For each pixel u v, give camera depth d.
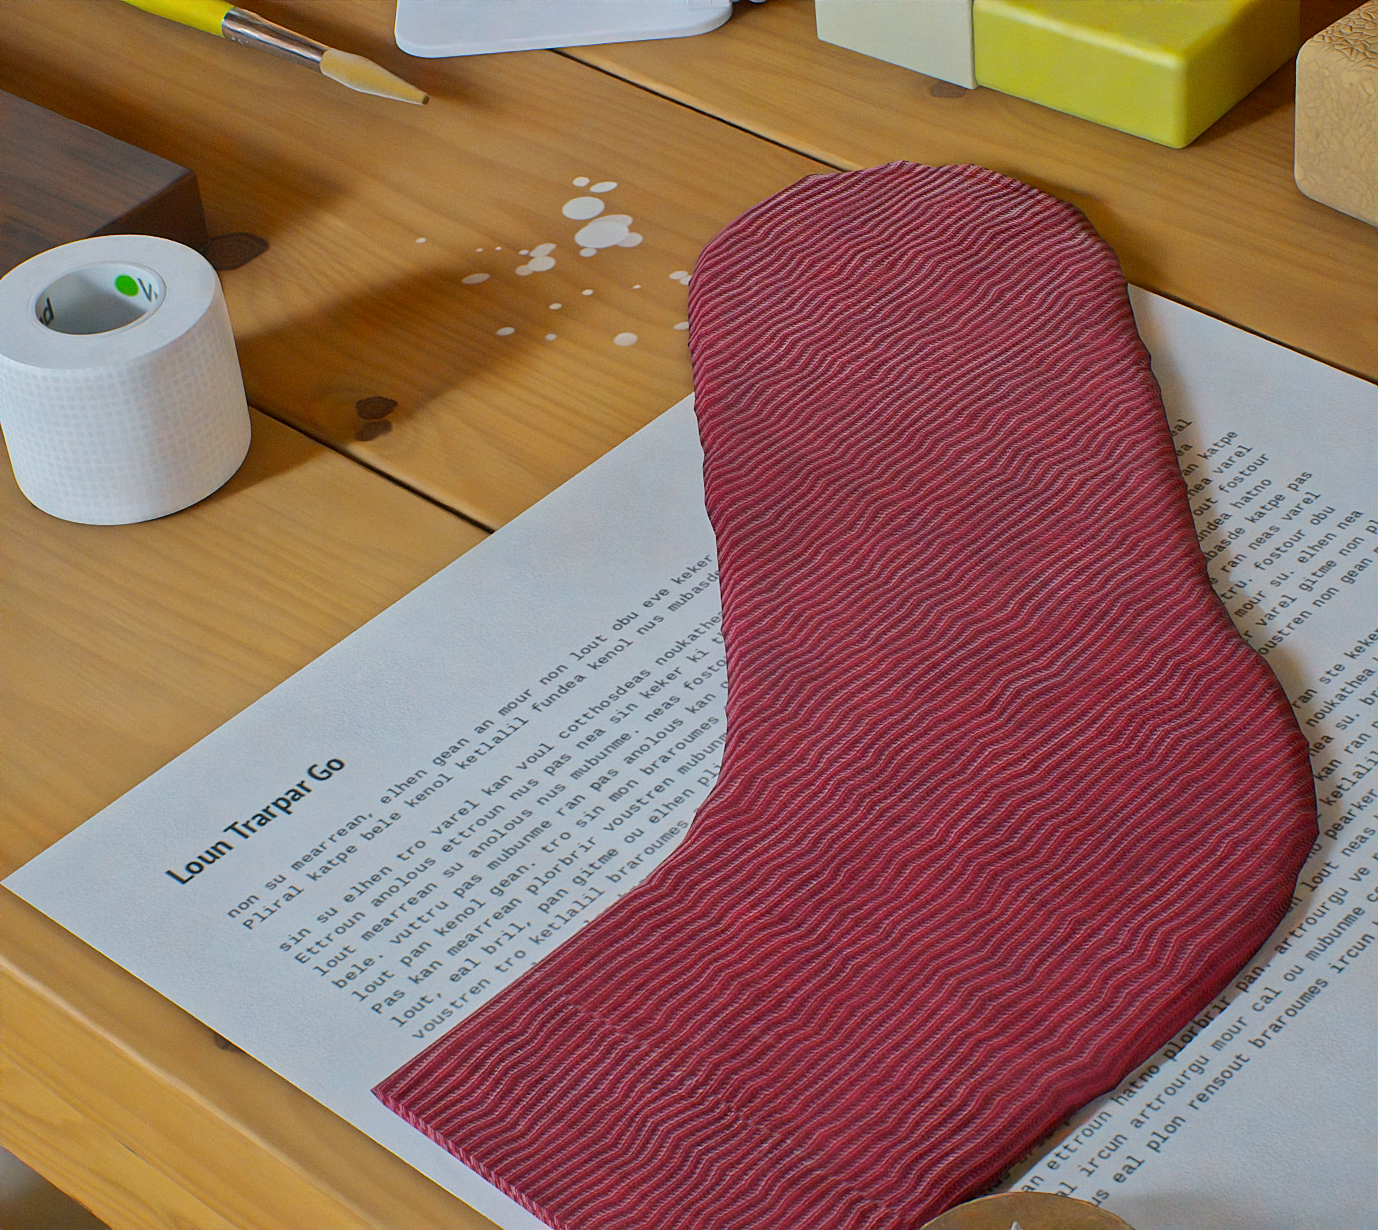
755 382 0.663
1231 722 0.579
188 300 0.646
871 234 0.697
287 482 0.660
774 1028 0.536
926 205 0.703
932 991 0.539
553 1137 0.523
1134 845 0.559
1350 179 0.686
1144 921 0.546
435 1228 0.518
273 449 0.668
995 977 0.540
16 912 0.578
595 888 0.568
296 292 0.708
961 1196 0.508
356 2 0.795
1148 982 0.536
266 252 0.720
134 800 0.594
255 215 0.731
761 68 0.758
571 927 0.562
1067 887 0.553
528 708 0.603
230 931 0.568
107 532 0.653
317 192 0.736
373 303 0.703
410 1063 0.538
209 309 0.644
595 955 0.551
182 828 0.588
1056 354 0.661
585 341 0.686
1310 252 0.687
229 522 0.652
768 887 0.559
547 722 0.600
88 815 0.594
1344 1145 0.513
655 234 0.713
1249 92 0.730
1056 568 0.613
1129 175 0.713
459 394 0.677
